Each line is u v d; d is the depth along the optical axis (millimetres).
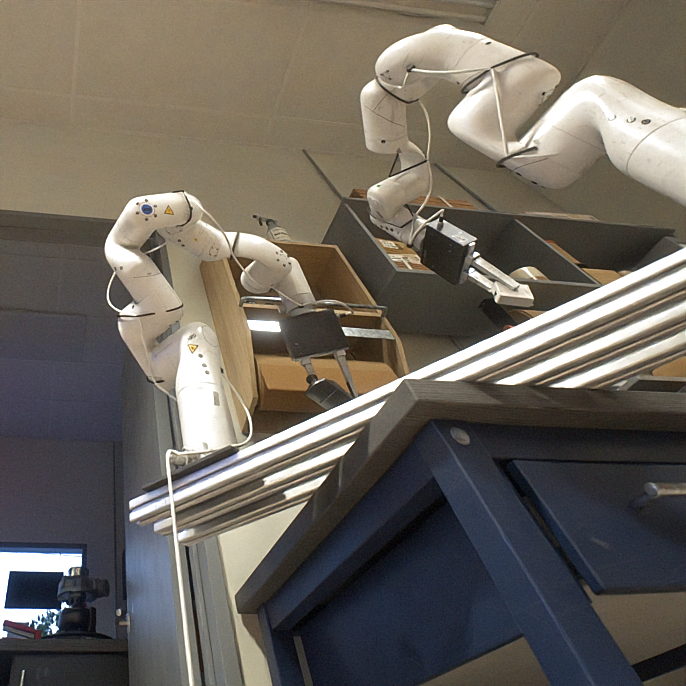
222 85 2604
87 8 2354
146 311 955
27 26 2397
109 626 3538
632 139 582
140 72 2550
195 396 817
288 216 2194
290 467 657
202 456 723
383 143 1016
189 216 1013
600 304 482
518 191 2762
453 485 474
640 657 610
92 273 3402
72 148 2507
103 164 2398
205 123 2735
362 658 662
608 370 530
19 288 3472
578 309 490
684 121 551
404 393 514
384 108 976
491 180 2849
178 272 1750
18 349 3822
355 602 689
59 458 4546
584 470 483
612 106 614
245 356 1250
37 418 4473
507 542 413
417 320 1550
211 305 1591
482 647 483
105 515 4176
